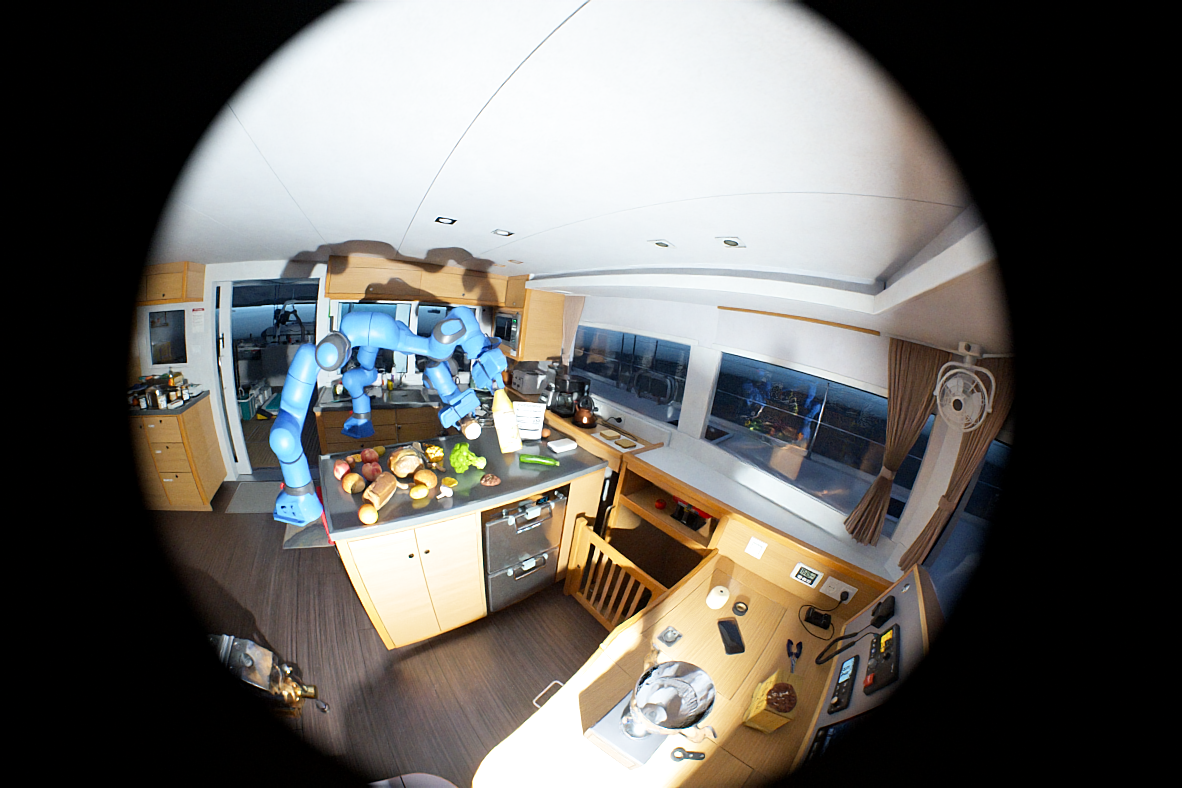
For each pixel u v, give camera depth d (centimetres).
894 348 65.1
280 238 95.7
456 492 116.0
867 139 16.6
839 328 90.0
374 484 90.7
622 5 12.5
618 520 168.9
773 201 46.1
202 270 98.4
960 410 33.0
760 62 14.9
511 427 95.5
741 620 71.5
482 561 119.6
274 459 208.6
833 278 67.1
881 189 23.4
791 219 49.9
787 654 51.8
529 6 13.3
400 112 31.4
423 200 78.4
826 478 146.1
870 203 28.5
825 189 33.0
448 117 35.6
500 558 125.5
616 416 213.8
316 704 43.9
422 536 95.9
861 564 63.6
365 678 70.2
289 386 63.3
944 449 45.0
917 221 23.2
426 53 18.8
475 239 132.3
